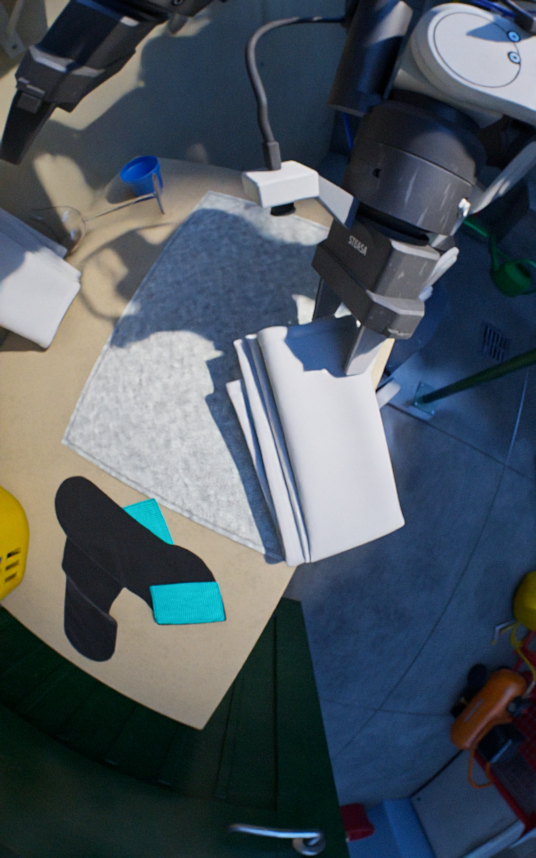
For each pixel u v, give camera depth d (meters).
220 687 0.293
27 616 0.296
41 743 0.194
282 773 0.300
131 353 0.340
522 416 1.236
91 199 0.378
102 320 0.350
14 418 0.333
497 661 1.066
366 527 0.293
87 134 0.281
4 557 0.252
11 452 0.327
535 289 1.179
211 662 0.298
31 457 0.327
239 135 0.637
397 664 1.084
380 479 0.287
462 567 1.146
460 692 1.045
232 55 0.378
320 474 0.276
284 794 0.248
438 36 0.055
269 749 0.371
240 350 0.289
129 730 0.324
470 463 1.207
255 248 0.359
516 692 0.764
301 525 0.285
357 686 1.069
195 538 0.319
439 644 1.094
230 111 0.533
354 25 0.078
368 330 0.226
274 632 0.863
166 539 0.316
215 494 0.321
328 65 0.733
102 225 0.371
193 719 0.283
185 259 0.357
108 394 0.334
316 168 1.407
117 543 0.311
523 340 1.287
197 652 0.300
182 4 0.055
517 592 1.093
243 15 0.282
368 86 0.110
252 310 0.348
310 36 0.500
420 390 1.238
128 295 0.355
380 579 1.143
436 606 1.123
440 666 1.076
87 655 0.291
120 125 0.321
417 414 1.231
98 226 0.371
